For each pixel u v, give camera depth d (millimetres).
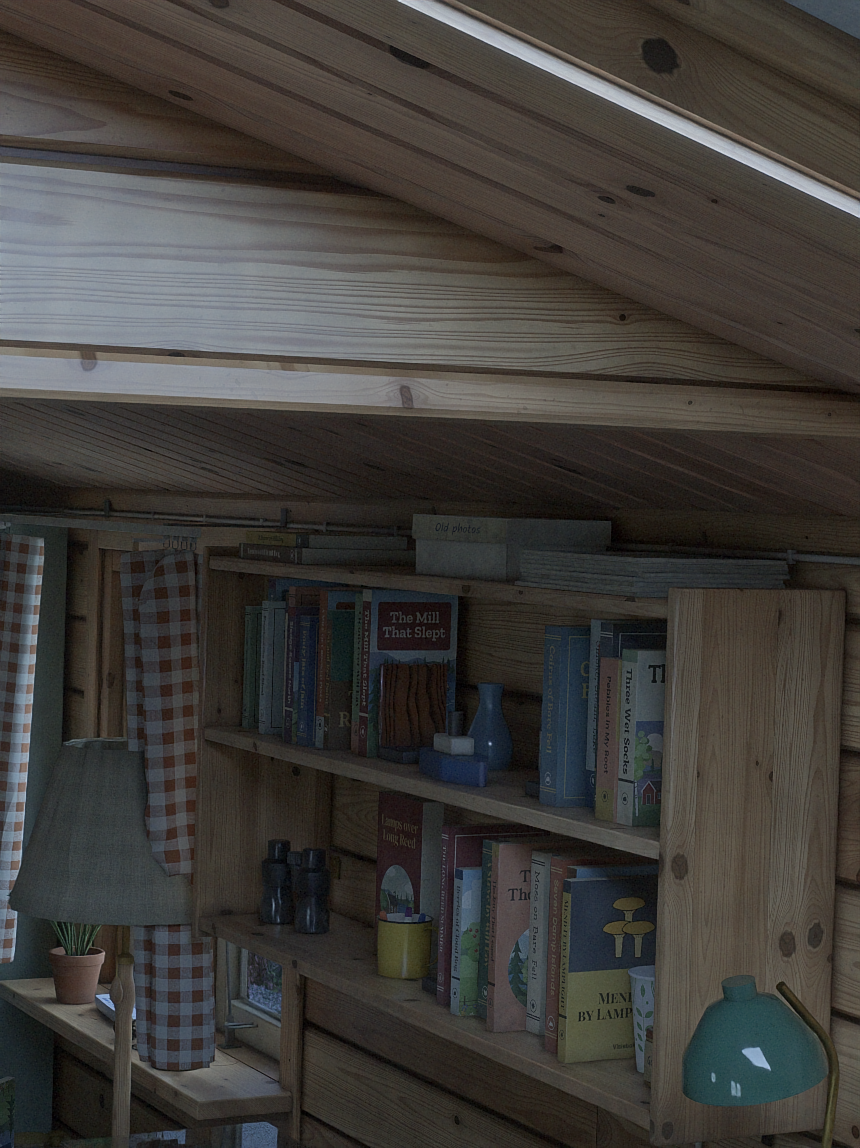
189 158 1802
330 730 3412
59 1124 4899
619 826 2719
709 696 2598
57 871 3777
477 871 3061
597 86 1442
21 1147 4658
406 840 3384
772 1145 2784
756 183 1523
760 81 1481
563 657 2863
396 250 1875
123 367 1764
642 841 2632
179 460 3909
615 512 3061
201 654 3701
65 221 1756
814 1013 2676
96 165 1772
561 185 1707
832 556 2688
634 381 1981
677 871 2589
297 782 3773
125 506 4583
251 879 3745
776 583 2732
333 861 3783
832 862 2679
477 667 3402
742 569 2717
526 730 3280
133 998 3902
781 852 2648
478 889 3063
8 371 1726
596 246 1842
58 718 4840
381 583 3185
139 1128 4500
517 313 1924
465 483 3249
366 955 3440
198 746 3707
